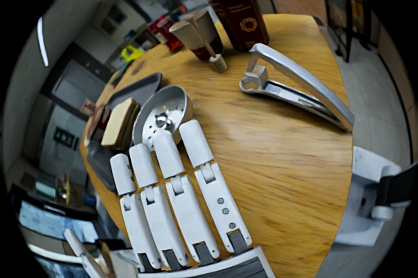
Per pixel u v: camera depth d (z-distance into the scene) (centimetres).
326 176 9.7
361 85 70.0
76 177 236.2
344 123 9.0
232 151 15.4
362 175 36.5
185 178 8.2
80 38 175.7
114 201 22.8
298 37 16.6
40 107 133.8
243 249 5.7
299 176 11.1
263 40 17.8
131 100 25.9
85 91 267.8
